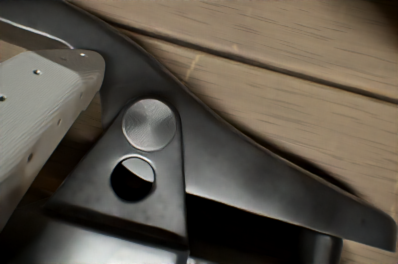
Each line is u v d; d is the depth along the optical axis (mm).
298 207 98
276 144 126
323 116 125
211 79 126
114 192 82
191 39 126
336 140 126
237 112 126
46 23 91
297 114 126
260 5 124
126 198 85
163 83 95
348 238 100
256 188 96
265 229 128
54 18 92
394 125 125
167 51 126
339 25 124
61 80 60
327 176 126
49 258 71
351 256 128
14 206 52
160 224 83
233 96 126
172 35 127
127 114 74
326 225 99
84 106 72
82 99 68
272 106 126
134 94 93
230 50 126
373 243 101
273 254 129
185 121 95
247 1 124
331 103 125
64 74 62
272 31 125
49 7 92
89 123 128
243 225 128
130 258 74
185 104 95
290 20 124
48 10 92
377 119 125
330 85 134
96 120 128
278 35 125
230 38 125
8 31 97
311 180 100
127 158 84
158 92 94
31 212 72
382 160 126
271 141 126
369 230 101
